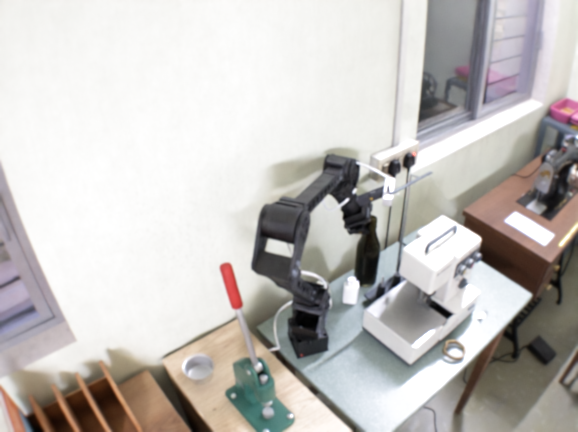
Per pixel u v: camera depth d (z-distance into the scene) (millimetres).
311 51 1082
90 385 1053
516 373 1972
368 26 1157
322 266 1532
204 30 880
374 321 1238
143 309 1123
